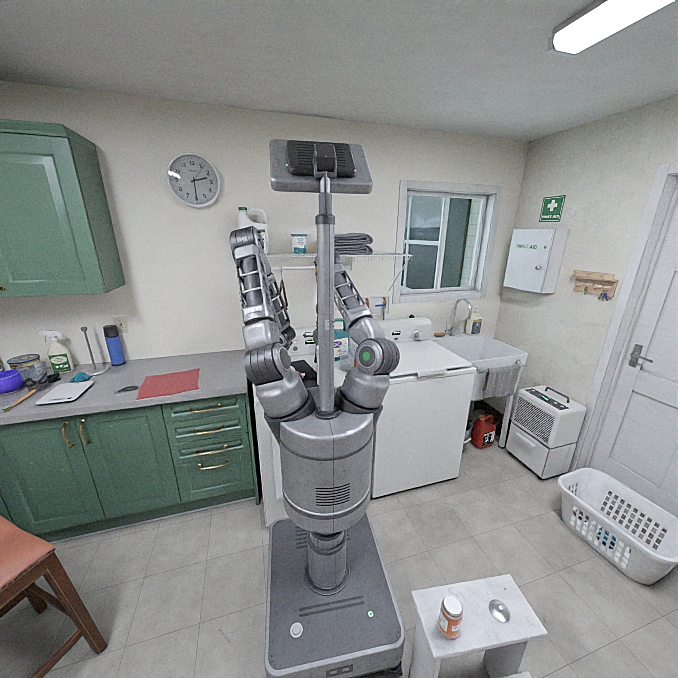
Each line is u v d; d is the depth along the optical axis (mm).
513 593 1121
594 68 1369
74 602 1224
